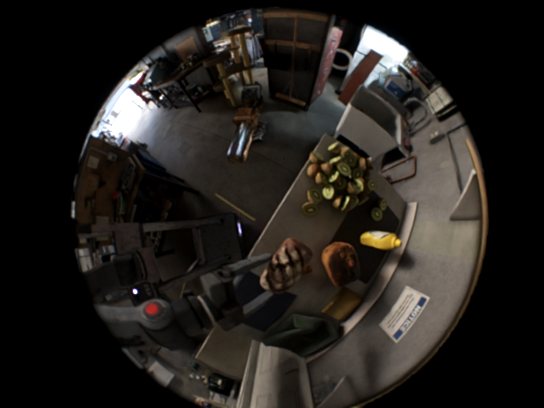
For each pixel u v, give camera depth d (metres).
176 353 0.646
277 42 0.387
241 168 1.380
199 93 1.213
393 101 0.527
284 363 0.507
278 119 1.407
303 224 0.458
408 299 0.219
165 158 1.395
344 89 1.175
